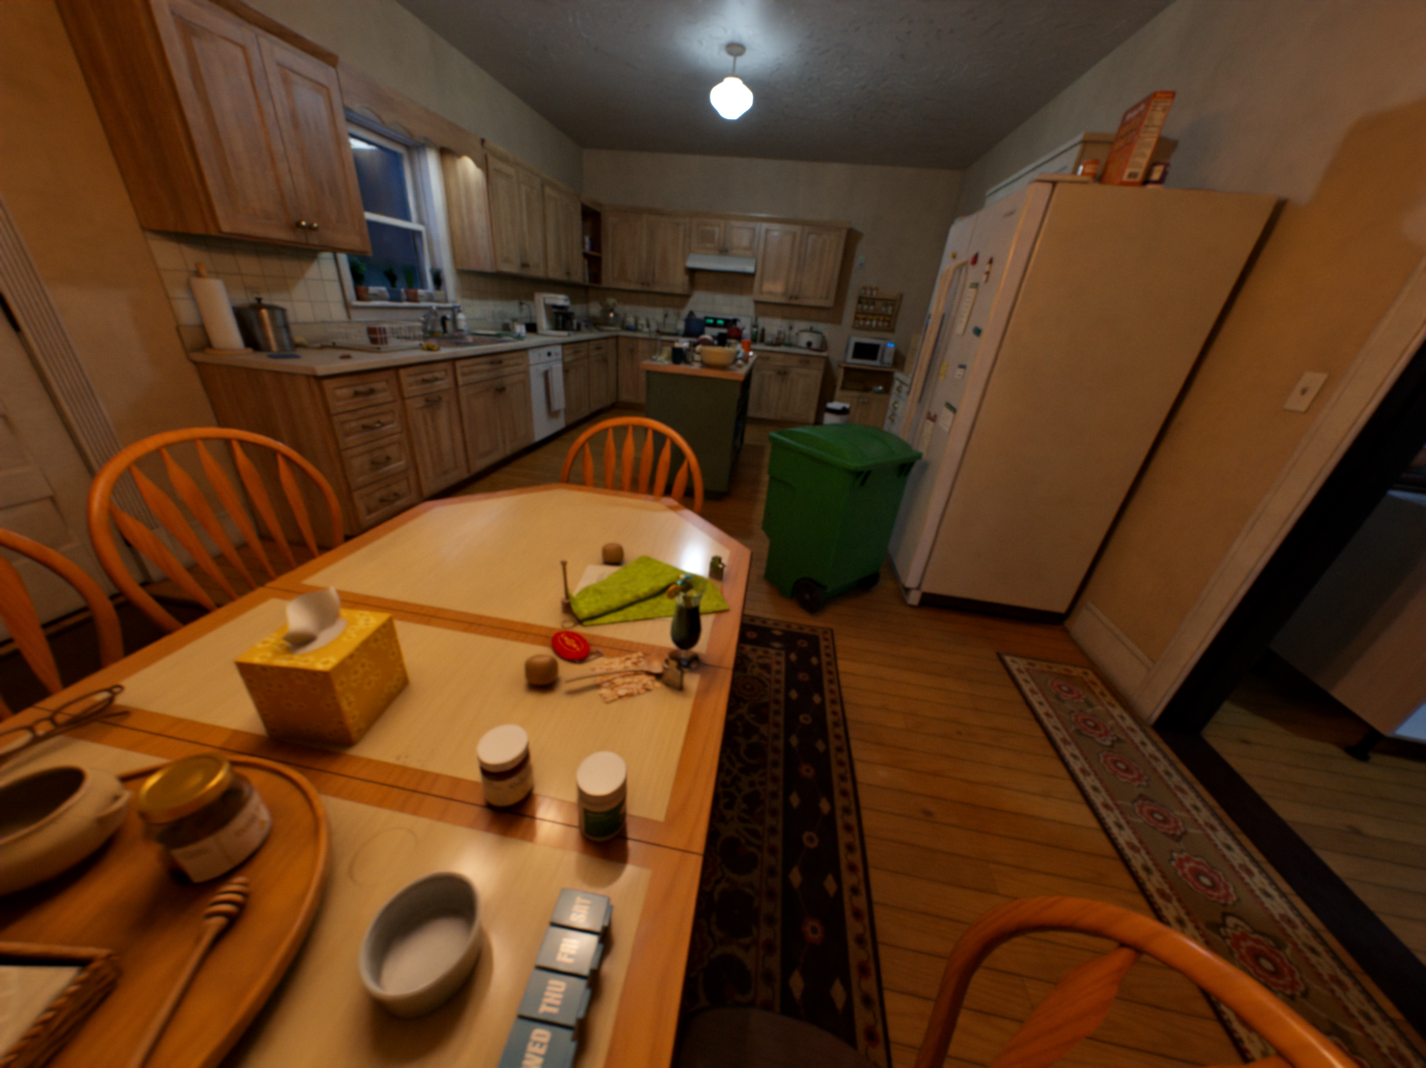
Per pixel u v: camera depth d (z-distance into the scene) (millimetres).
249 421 2158
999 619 2335
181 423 2070
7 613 808
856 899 1153
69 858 404
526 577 978
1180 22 2152
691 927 455
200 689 657
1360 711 1690
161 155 1722
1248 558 1496
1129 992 1037
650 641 828
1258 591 1492
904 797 1417
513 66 3477
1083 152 2244
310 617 588
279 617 804
